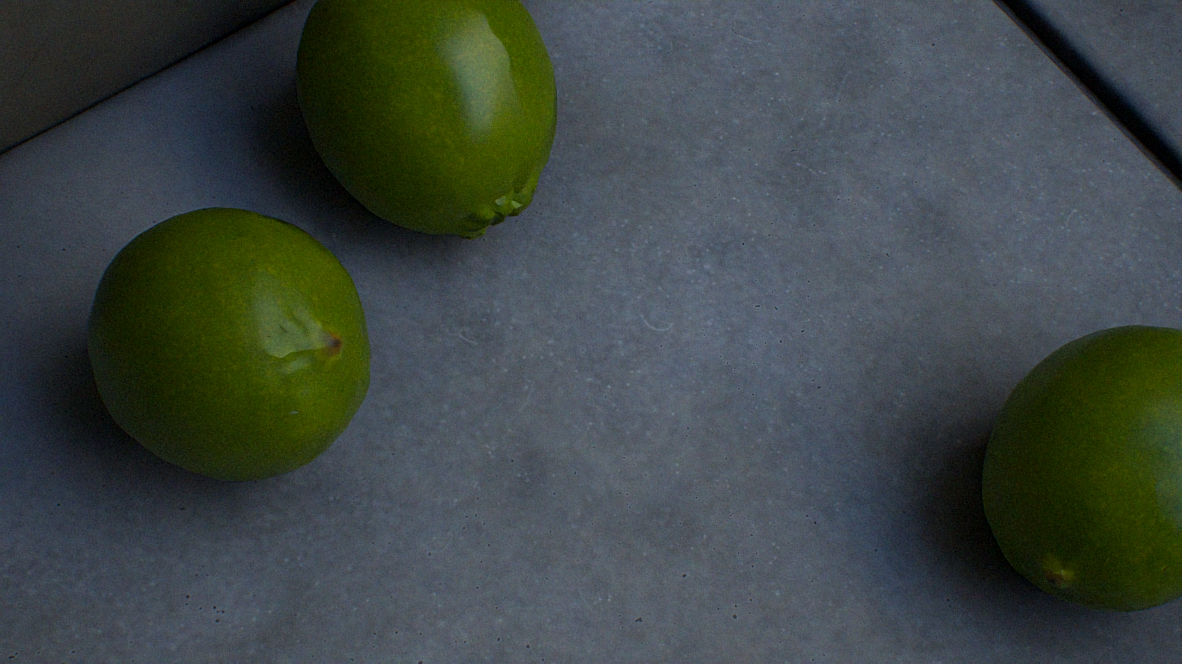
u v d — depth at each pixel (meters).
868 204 0.532
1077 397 0.453
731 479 0.489
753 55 0.550
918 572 0.484
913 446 0.500
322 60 0.476
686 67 0.545
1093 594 0.454
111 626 0.452
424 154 0.469
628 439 0.490
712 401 0.498
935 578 0.484
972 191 0.538
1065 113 0.555
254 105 0.521
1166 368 0.453
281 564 0.464
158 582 0.458
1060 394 0.456
